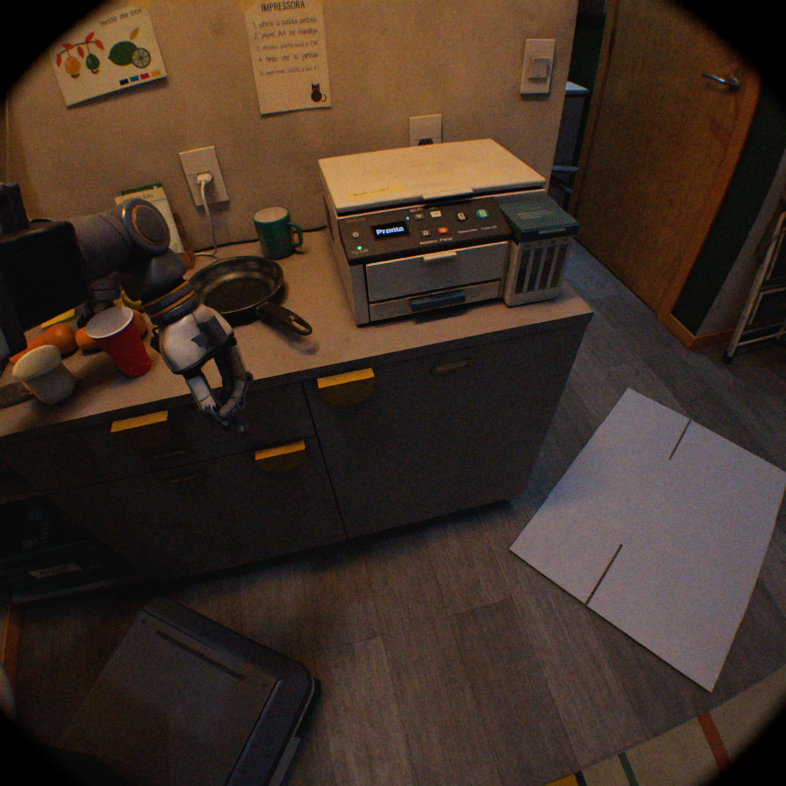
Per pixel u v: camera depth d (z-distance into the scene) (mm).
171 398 700
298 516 1087
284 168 934
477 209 740
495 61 862
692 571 1202
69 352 787
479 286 785
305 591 1239
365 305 757
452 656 1108
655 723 959
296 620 1186
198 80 763
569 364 898
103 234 365
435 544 1317
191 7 665
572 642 1110
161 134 816
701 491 1374
